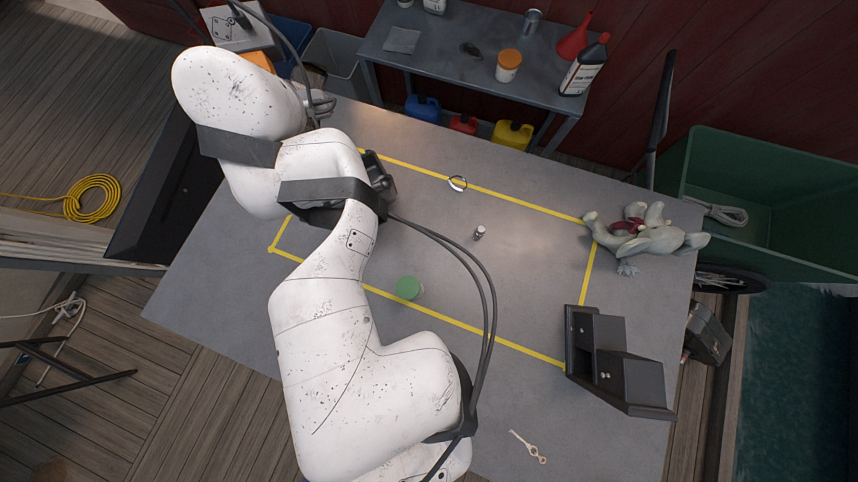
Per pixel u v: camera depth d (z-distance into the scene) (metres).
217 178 1.319
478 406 0.689
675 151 1.155
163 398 1.511
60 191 1.869
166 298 0.790
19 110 2.060
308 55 1.411
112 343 1.598
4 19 2.313
